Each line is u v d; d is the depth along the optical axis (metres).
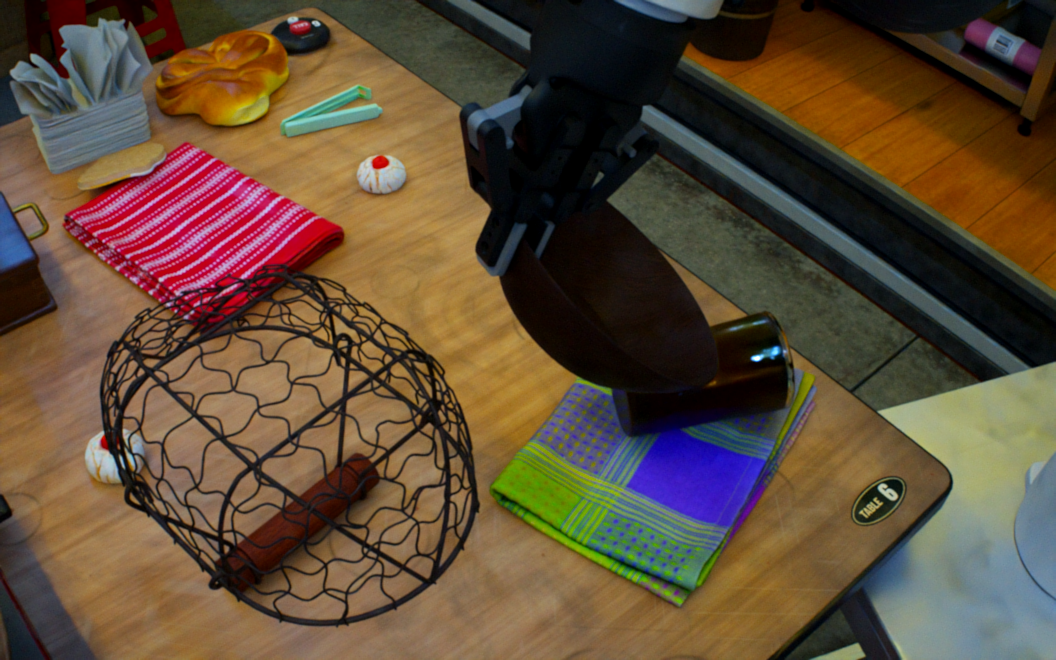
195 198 0.985
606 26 0.494
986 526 0.854
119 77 1.025
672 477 0.771
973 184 1.927
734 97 2.114
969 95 2.168
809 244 2.135
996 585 0.811
